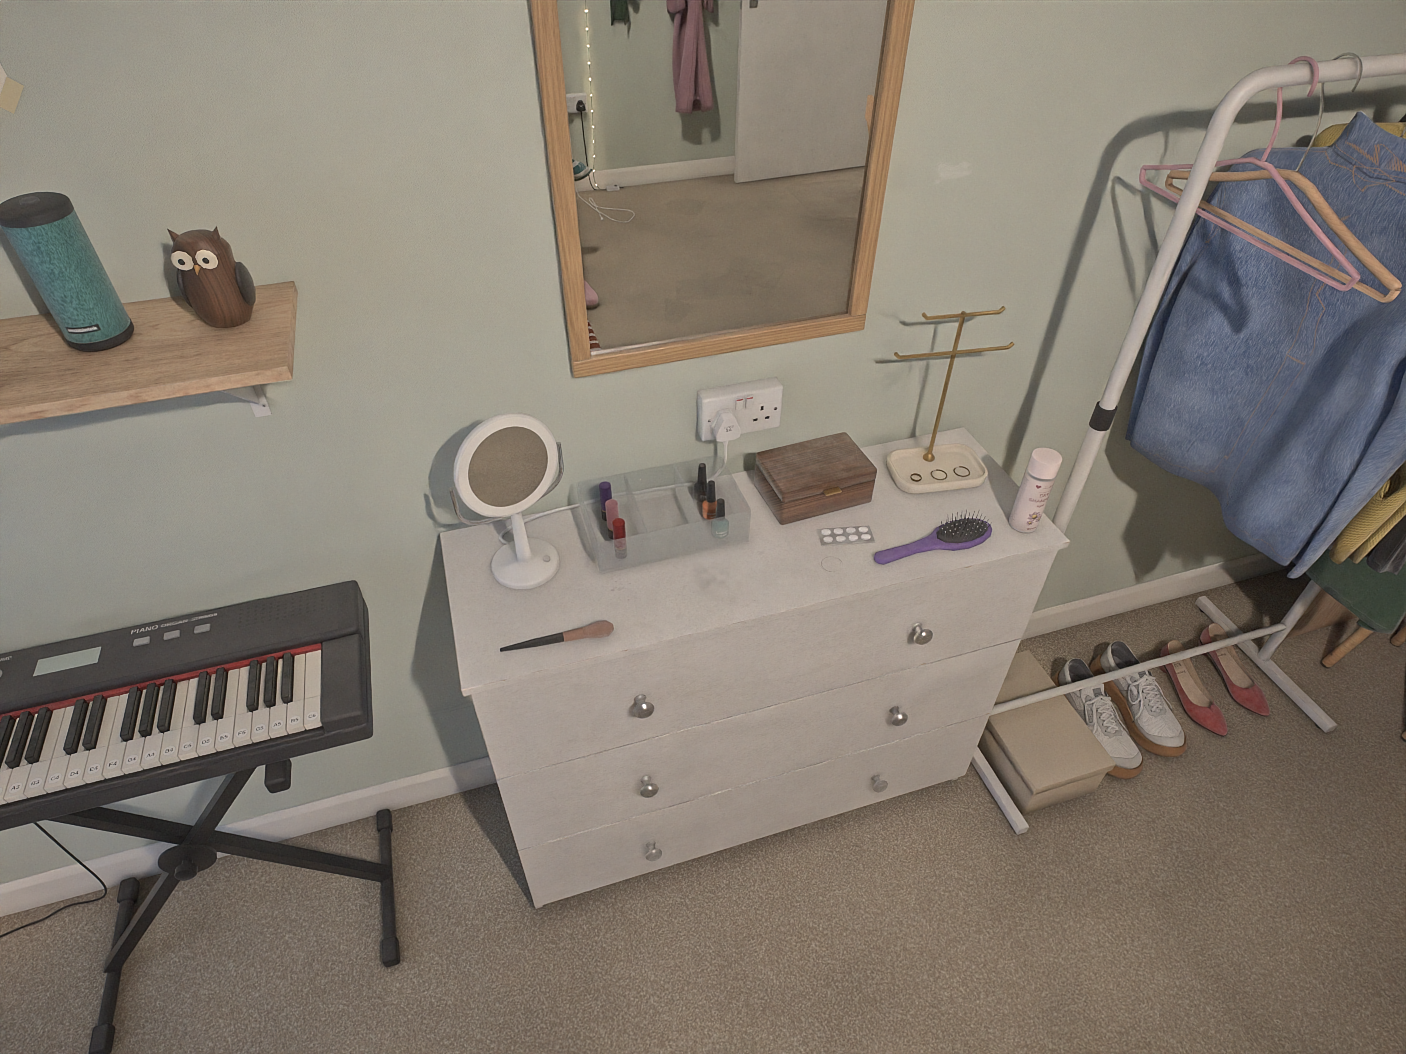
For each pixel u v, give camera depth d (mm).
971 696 1694
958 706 1705
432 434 1322
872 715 1621
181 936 1716
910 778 1858
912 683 1588
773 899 1773
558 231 1152
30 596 1293
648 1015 1610
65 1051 1564
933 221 1348
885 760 1763
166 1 883
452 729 1816
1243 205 1379
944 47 1168
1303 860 1838
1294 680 2193
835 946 1704
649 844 1679
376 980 1655
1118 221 1463
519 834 1511
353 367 1210
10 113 904
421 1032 1588
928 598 1418
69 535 1246
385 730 1751
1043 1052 1566
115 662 1254
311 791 1808
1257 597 2408
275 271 1092
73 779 1132
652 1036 1584
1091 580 2225
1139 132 1357
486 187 1104
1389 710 2125
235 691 1238
